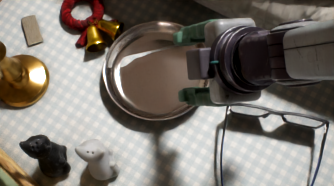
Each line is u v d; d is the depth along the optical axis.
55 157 0.638
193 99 0.565
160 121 0.695
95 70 0.728
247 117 0.690
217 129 0.685
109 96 0.715
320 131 0.676
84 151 0.576
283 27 0.362
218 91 0.467
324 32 0.272
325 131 0.632
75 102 0.715
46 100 0.720
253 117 0.689
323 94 0.693
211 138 0.681
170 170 0.670
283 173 0.659
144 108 0.701
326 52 0.272
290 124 0.682
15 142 0.700
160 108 0.700
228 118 0.690
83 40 0.742
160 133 0.689
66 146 0.693
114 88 0.711
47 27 0.763
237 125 0.687
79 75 0.726
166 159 0.676
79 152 0.573
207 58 0.454
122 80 0.719
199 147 0.678
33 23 0.759
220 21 0.461
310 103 0.691
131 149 0.684
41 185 0.676
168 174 0.668
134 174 0.672
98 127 0.699
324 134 0.633
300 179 0.654
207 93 0.528
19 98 0.707
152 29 0.736
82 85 0.723
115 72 0.722
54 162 0.638
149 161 0.677
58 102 0.717
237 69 0.432
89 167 0.639
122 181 0.670
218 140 0.680
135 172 0.672
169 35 0.737
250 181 0.658
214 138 0.681
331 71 0.271
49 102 0.718
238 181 0.659
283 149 0.671
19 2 0.783
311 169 0.658
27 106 0.719
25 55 0.731
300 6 0.611
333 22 0.267
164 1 0.761
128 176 0.671
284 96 0.697
